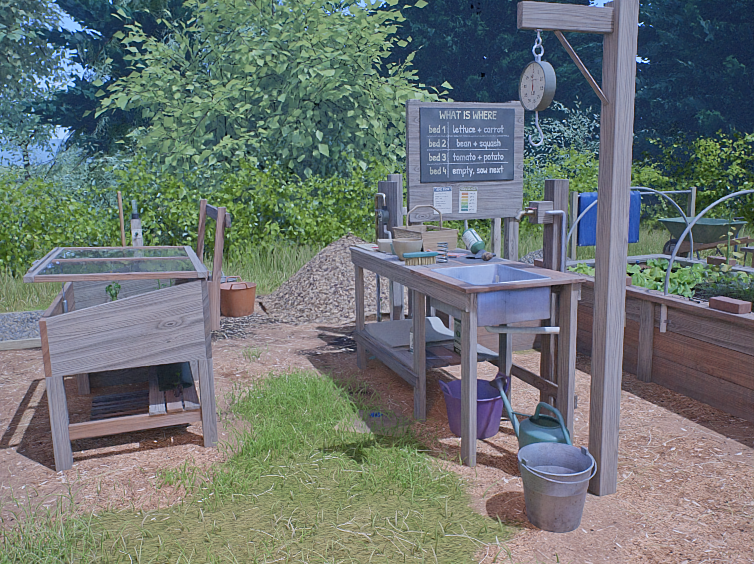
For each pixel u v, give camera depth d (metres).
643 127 14.034
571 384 3.124
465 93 14.910
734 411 3.528
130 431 3.458
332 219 9.483
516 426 3.091
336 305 6.026
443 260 3.703
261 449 3.233
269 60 10.168
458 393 3.533
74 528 2.451
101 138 16.243
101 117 15.213
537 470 2.401
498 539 2.350
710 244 7.701
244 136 10.076
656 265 5.232
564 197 3.246
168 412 3.194
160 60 11.581
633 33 2.406
